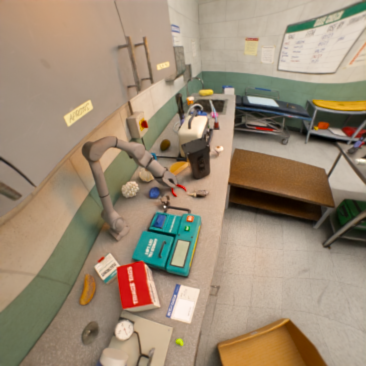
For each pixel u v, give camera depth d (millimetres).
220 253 1627
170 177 916
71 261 648
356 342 998
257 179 1653
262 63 2358
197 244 767
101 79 333
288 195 1486
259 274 1426
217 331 1115
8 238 407
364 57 1993
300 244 1557
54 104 237
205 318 1205
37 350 494
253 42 2141
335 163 1447
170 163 1181
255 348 997
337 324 1049
